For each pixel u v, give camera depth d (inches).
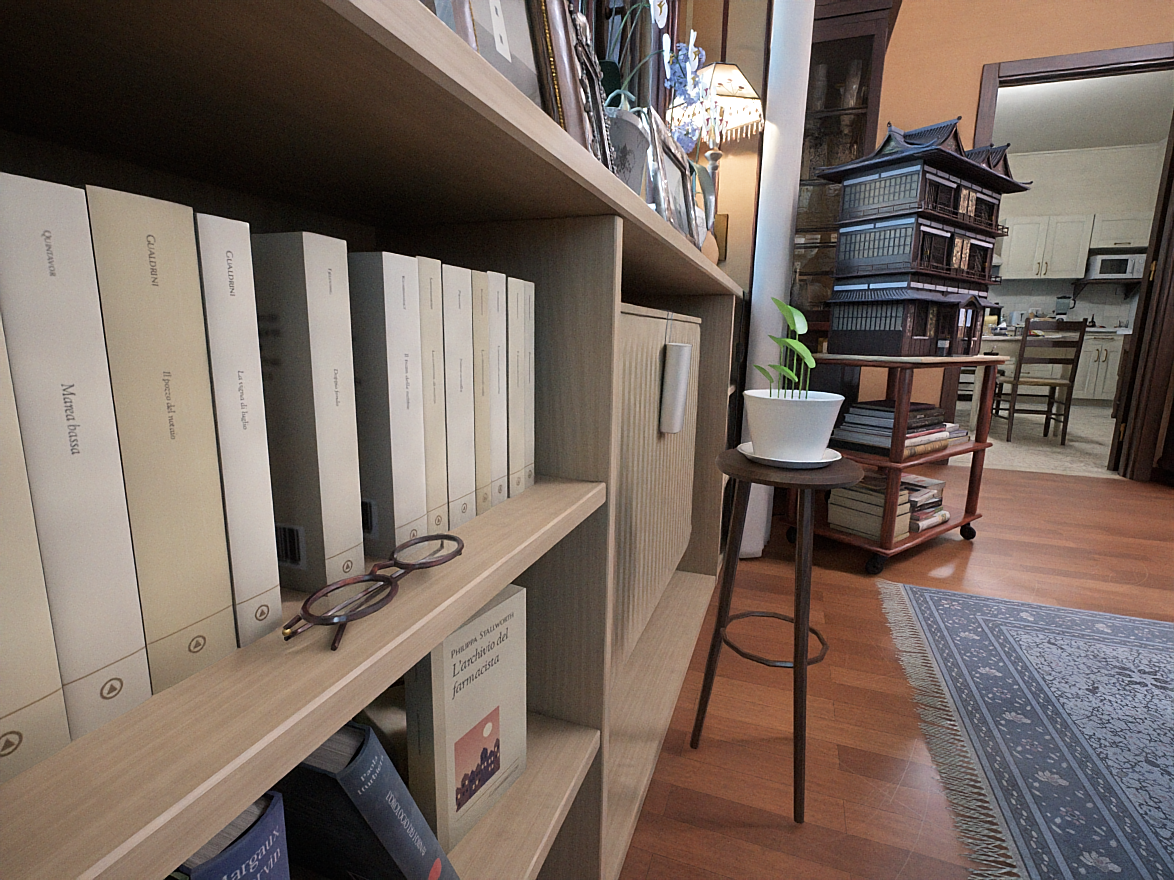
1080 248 257.25
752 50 70.47
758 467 32.88
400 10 9.05
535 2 20.03
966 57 120.53
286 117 12.12
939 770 38.75
